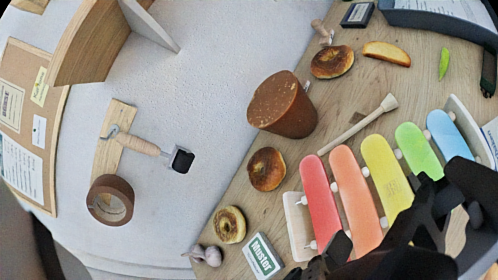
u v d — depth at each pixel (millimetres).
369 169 166
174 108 334
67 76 98
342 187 184
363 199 159
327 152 277
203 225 493
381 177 151
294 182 308
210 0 268
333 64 287
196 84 337
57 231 242
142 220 385
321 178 209
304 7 368
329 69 294
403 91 192
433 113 113
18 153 130
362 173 171
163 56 280
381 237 127
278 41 381
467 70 85
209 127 389
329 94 310
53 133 191
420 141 124
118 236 360
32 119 148
